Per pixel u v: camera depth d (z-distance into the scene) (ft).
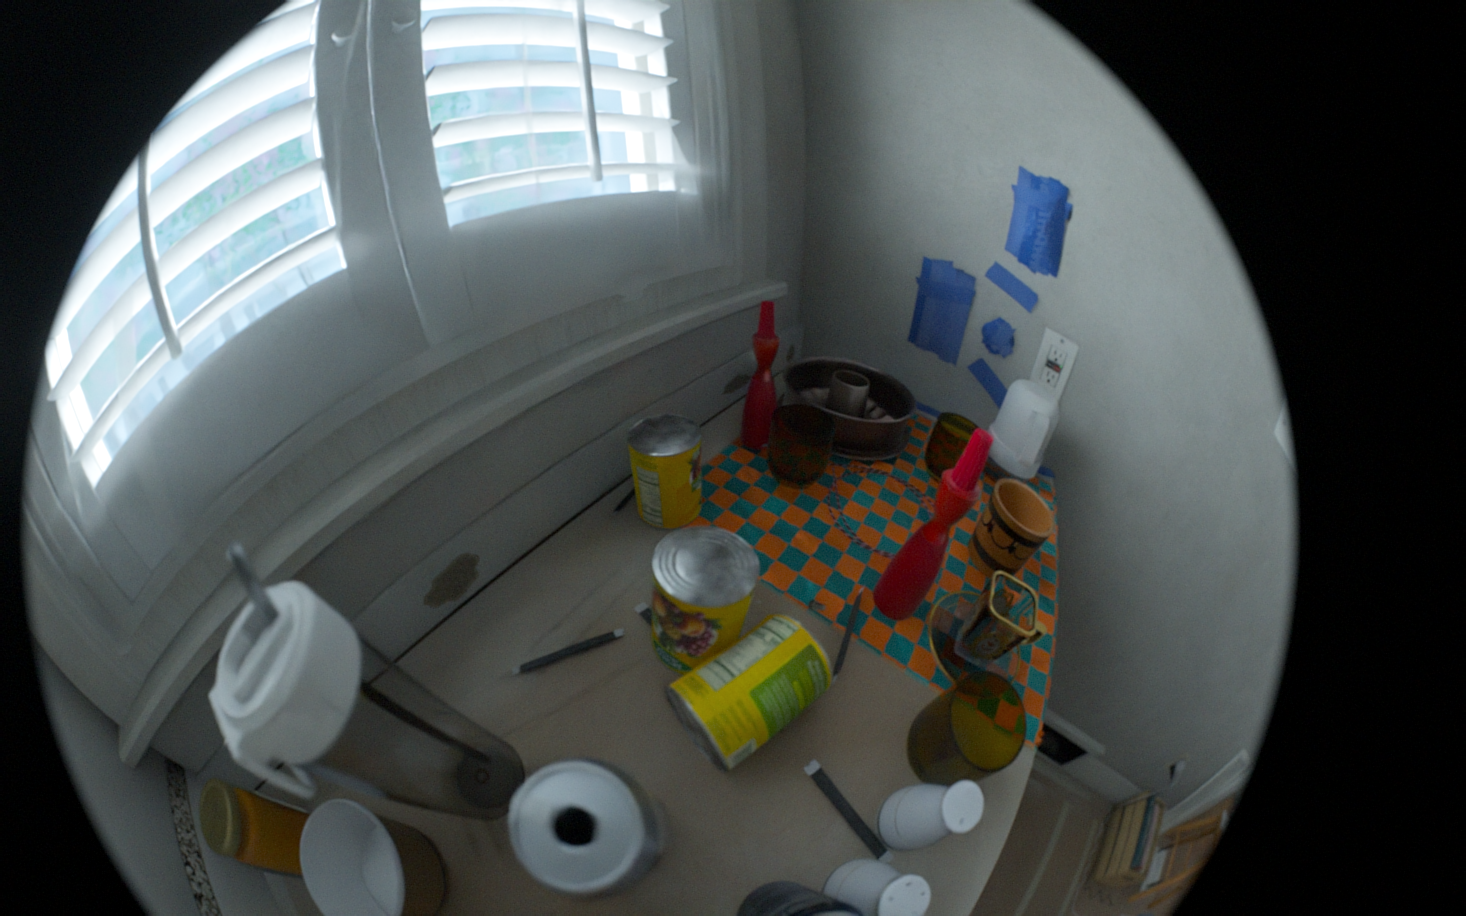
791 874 0.654
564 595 1.274
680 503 1.351
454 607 1.252
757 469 1.643
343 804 0.572
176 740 0.393
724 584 0.851
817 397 2.039
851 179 1.434
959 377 1.746
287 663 0.291
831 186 1.541
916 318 1.727
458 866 0.677
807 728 0.914
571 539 1.445
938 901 0.497
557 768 0.456
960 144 0.865
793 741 0.895
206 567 0.503
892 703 0.919
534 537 1.418
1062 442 1.400
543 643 1.153
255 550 0.632
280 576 0.627
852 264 1.804
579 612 1.225
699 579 0.858
